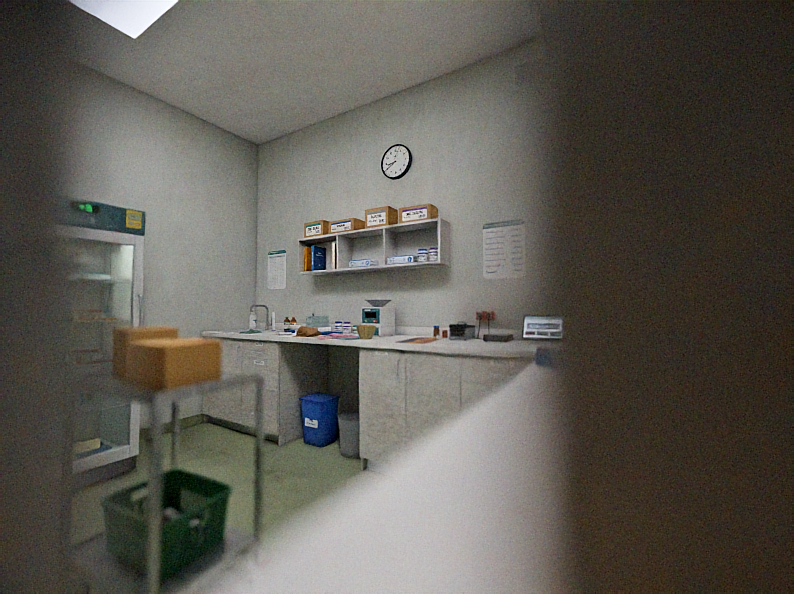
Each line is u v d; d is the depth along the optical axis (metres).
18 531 0.081
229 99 3.167
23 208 0.083
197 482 1.510
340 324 3.182
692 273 0.063
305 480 2.280
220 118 3.483
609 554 0.068
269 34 2.417
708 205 0.062
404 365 2.235
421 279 2.880
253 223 3.974
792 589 0.055
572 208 0.074
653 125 0.067
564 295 0.074
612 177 0.070
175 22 2.313
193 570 1.234
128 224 2.368
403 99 3.032
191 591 1.146
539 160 0.077
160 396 1.075
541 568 0.074
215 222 3.588
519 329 0.078
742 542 0.058
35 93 0.085
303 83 2.945
